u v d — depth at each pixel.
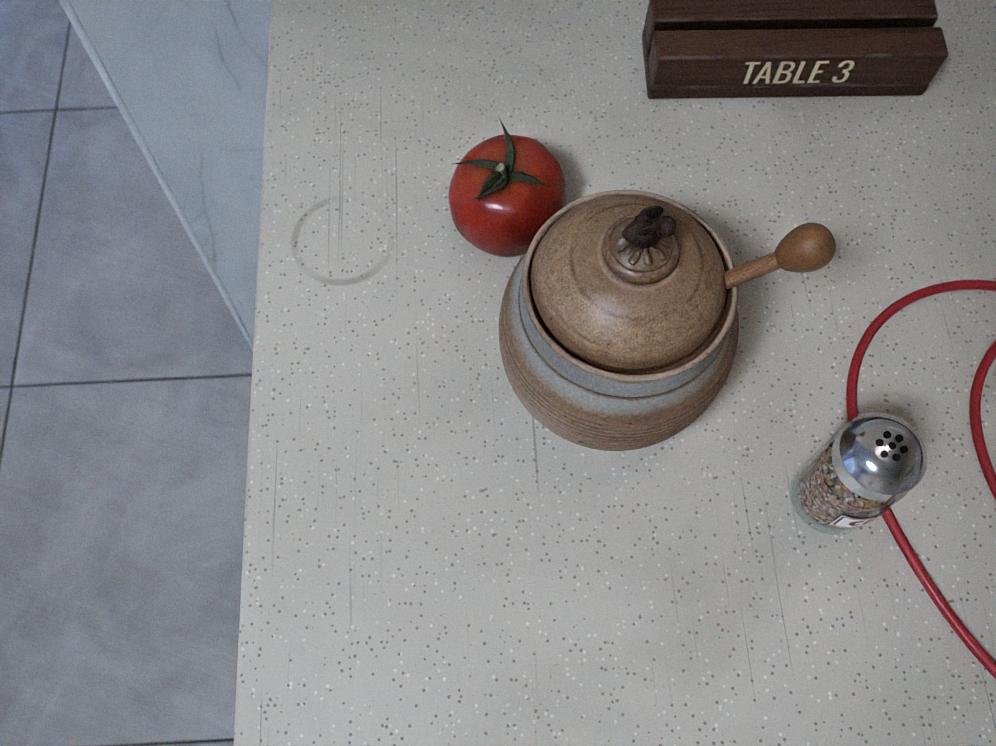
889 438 0.419
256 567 0.480
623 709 0.454
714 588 0.477
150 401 1.514
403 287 0.543
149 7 0.676
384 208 0.564
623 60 0.608
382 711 0.453
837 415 0.513
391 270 0.547
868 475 0.418
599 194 0.448
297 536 0.486
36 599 1.391
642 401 0.430
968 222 0.561
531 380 0.446
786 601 0.474
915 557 0.478
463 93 0.597
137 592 1.396
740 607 0.473
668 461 0.503
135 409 1.509
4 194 1.667
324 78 0.602
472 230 0.522
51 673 1.350
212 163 0.849
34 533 1.430
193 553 1.419
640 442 0.458
